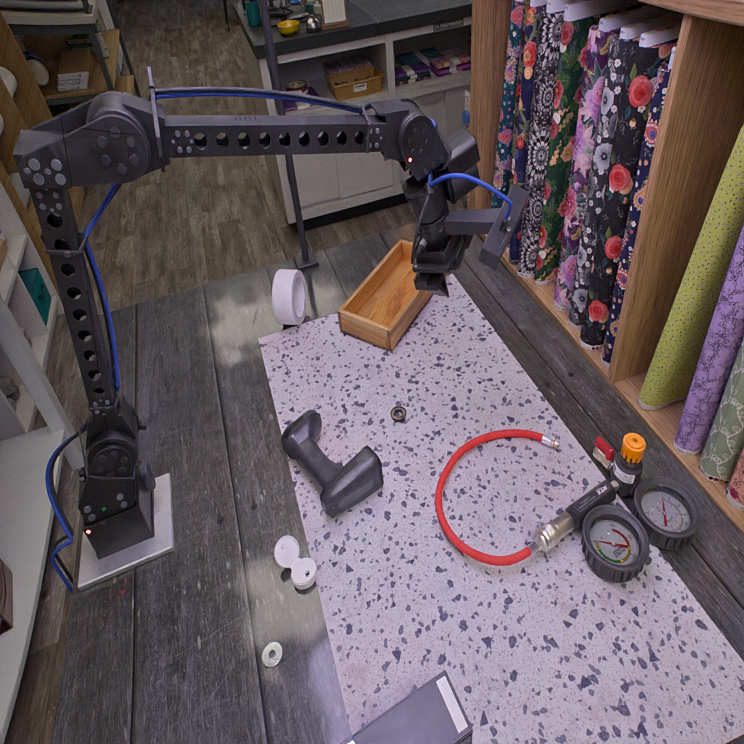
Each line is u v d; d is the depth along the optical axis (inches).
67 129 26.49
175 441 42.93
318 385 45.99
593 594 32.39
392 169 137.51
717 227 37.34
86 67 160.10
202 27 288.12
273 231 139.87
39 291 111.75
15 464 82.23
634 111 42.20
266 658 31.16
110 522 34.77
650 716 28.08
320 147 29.34
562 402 42.82
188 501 38.98
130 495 34.50
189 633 32.60
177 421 44.38
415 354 47.80
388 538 35.70
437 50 141.02
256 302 54.86
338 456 40.62
